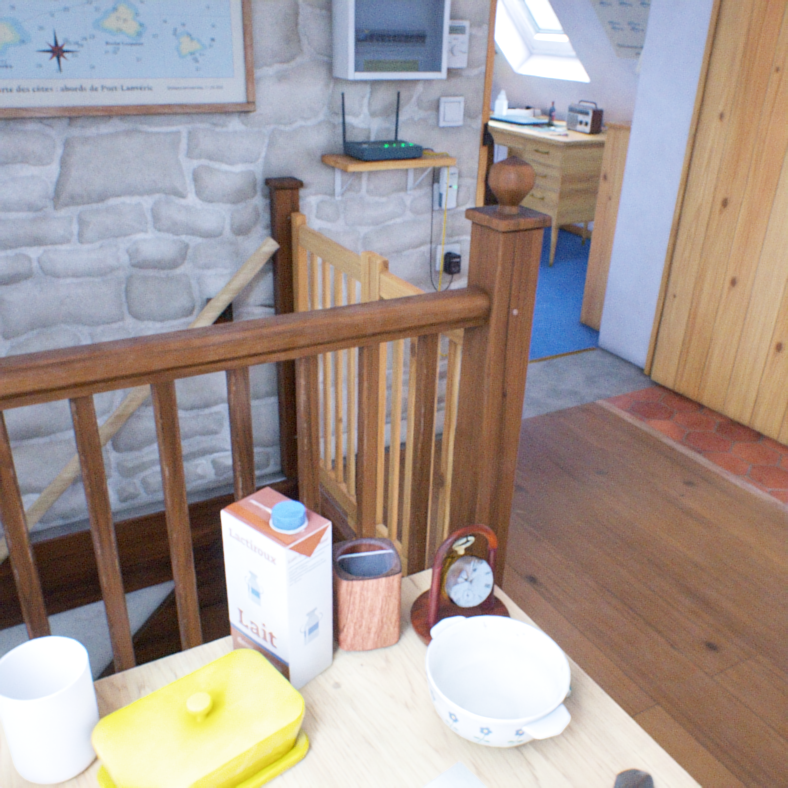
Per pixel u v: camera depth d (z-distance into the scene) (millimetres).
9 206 1896
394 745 752
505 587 2114
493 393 1423
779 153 2646
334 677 825
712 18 2794
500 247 1297
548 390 3234
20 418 2115
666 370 3257
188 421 2365
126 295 2120
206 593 2560
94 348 1077
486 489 1518
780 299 2755
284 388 2415
